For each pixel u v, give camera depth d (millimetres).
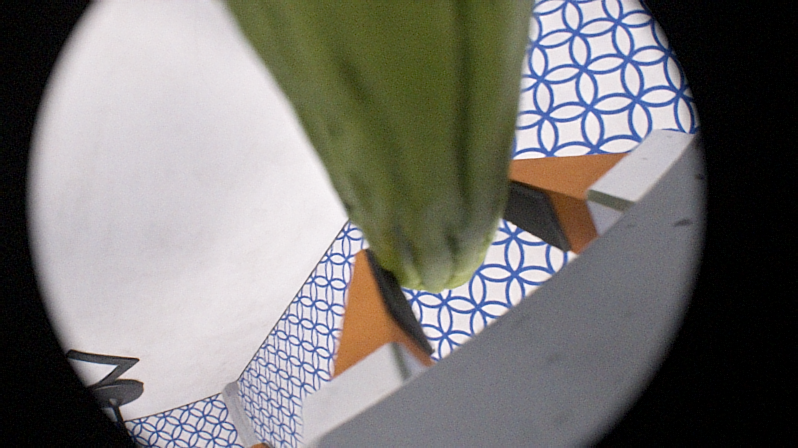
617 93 256
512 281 317
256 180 318
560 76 291
